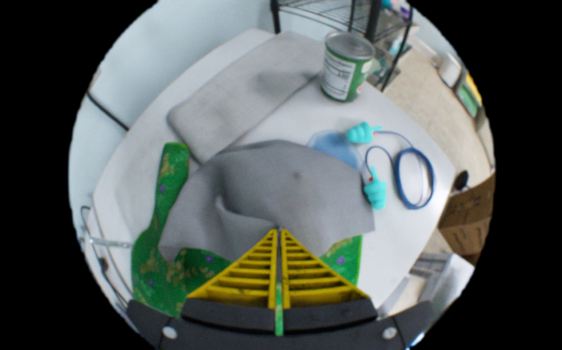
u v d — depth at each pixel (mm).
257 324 55
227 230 191
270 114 274
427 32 1009
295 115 270
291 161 195
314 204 172
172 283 164
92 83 151
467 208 670
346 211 204
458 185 915
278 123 269
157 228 212
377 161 242
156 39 276
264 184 174
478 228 465
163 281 169
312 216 166
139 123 301
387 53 829
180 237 188
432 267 266
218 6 324
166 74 397
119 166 278
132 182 264
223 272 89
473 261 509
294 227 159
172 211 195
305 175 181
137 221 243
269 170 181
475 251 502
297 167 190
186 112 269
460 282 176
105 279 191
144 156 276
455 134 1122
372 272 202
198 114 272
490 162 908
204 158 244
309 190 177
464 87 958
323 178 199
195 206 215
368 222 217
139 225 241
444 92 1262
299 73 283
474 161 1026
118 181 269
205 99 282
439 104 1217
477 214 504
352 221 209
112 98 282
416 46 1446
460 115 1175
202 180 218
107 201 260
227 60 322
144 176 264
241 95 279
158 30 255
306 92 281
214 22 371
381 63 1175
